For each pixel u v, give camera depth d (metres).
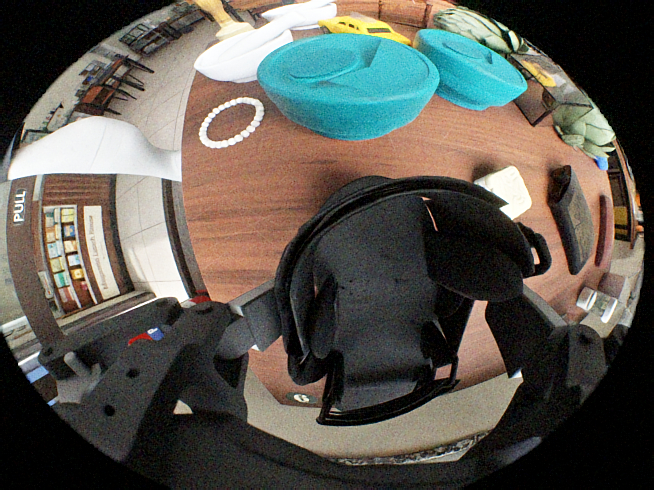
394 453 0.071
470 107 0.081
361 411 0.089
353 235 0.098
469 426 0.070
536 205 0.089
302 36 0.081
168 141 0.934
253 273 0.144
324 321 0.058
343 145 0.114
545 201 0.084
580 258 0.061
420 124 0.100
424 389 0.066
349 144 0.113
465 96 0.067
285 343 0.053
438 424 0.104
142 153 0.159
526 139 0.074
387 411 0.056
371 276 0.101
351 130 0.083
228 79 0.093
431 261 0.082
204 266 0.152
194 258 0.835
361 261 0.100
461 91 0.062
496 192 0.082
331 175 0.120
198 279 0.831
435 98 0.089
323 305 0.062
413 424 0.124
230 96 0.116
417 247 0.093
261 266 0.142
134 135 0.123
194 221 0.145
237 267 0.146
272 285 0.061
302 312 0.054
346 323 0.109
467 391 0.149
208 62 0.077
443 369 0.134
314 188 0.124
